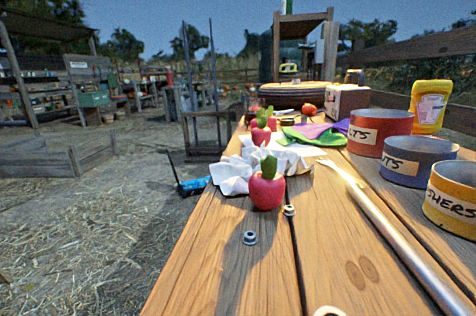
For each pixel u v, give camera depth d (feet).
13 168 9.103
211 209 1.131
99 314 3.727
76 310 3.810
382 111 1.874
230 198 1.221
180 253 0.862
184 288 0.720
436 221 0.936
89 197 7.433
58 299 4.017
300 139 2.048
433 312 0.615
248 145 2.076
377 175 1.396
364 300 0.655
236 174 1.440
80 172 9.000
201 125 17.013
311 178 1.397
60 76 23.572
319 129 2.134
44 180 8.875
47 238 5.590
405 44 5.699
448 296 0.600
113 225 5.961
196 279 0.750
